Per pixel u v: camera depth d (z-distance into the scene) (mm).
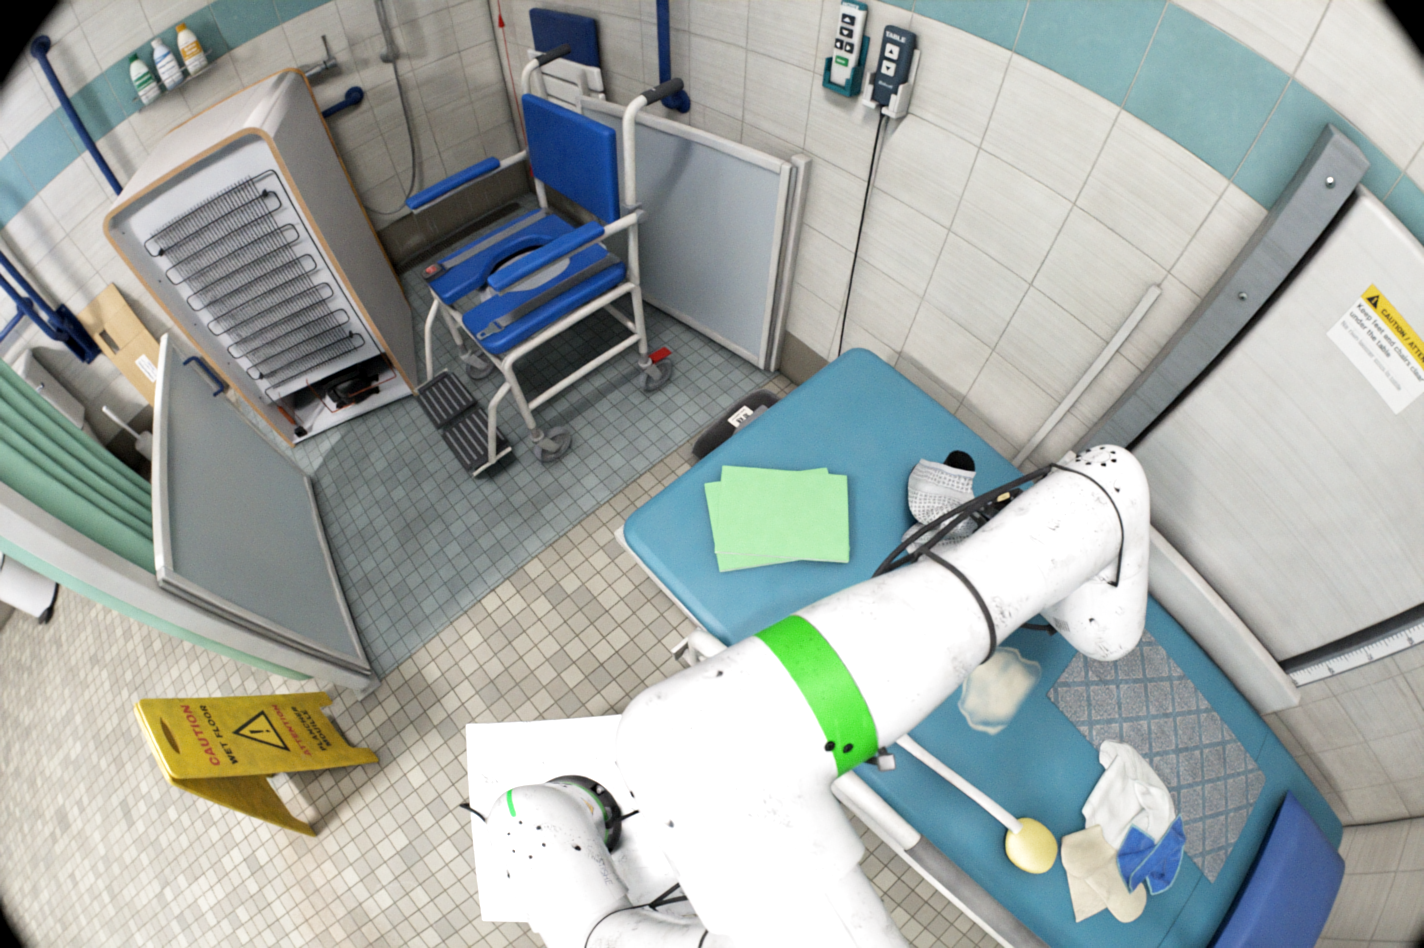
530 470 1650
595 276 1311
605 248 1464
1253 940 508
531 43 1535
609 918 499
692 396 1790
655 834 323
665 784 314
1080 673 857
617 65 1349
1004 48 655
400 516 1565
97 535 587
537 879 529
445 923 1047
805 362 1707
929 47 747
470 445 1512
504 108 1944
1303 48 298
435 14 1409
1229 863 657
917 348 1307
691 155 1309
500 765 810
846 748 332
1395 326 353
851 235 1223
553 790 614
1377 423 434
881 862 1168
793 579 939
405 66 1500
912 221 1065
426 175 1932
